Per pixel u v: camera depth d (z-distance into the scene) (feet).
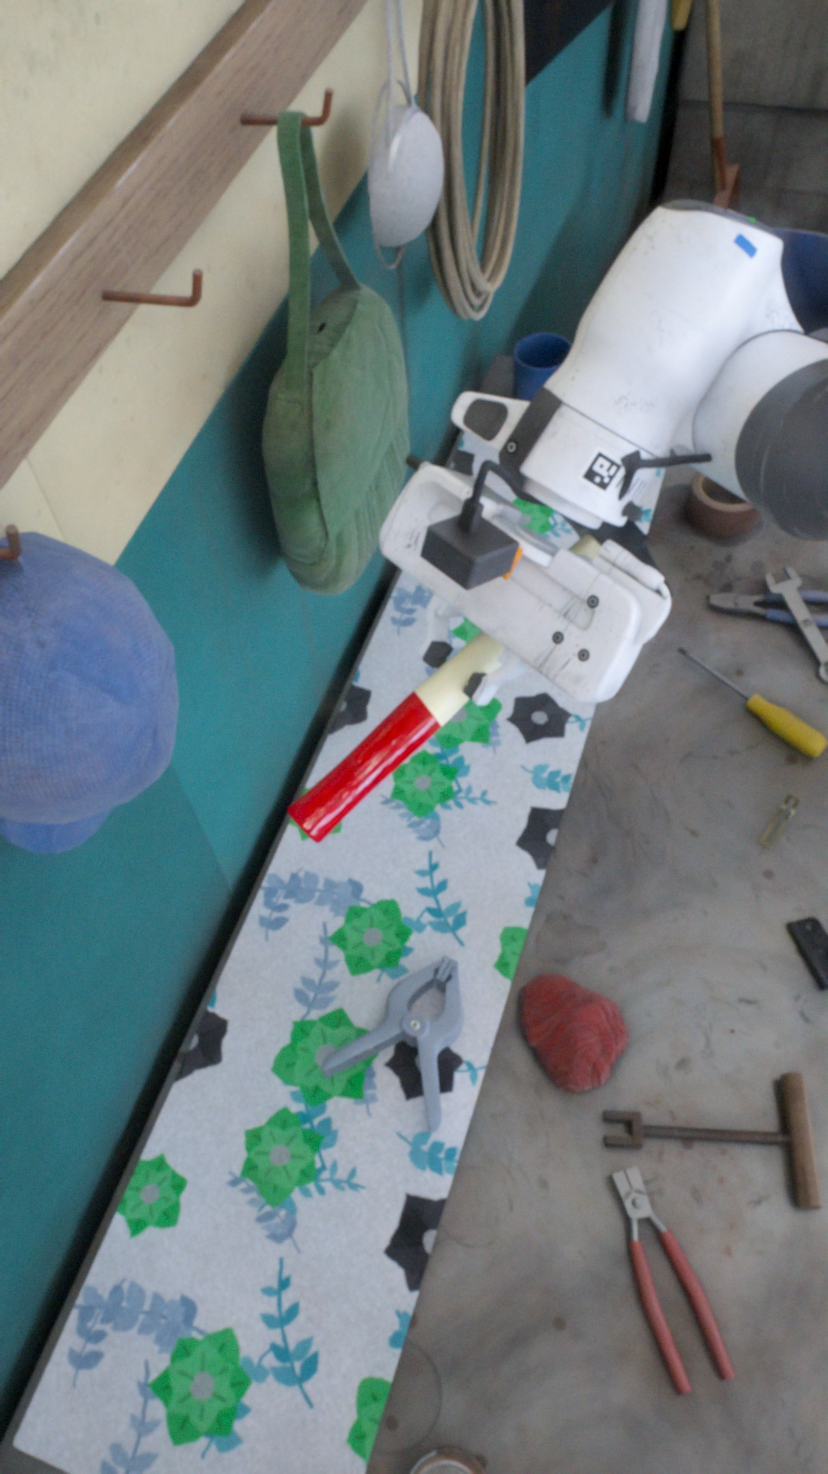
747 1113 3.184
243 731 3.465
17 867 2.359
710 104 8.614
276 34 2.395
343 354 2.705
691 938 3.503
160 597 2.685
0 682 1.705
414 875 3.708
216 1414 2.868
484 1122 3.238
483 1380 2.866
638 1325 2.905
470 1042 3.364
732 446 1.950
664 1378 2.831
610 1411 2.802
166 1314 3.014
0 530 2.011
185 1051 3.446
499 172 3.941
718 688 4.043
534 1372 2.866
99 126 1.992
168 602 2.734
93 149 1.992
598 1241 3.028
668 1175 3.108
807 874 3.591
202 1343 2.964
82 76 1.911
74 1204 3.118
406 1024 3.292
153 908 3.129
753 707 3.918
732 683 4.050
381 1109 3.274
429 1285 3.005
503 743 3.977
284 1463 2.793
